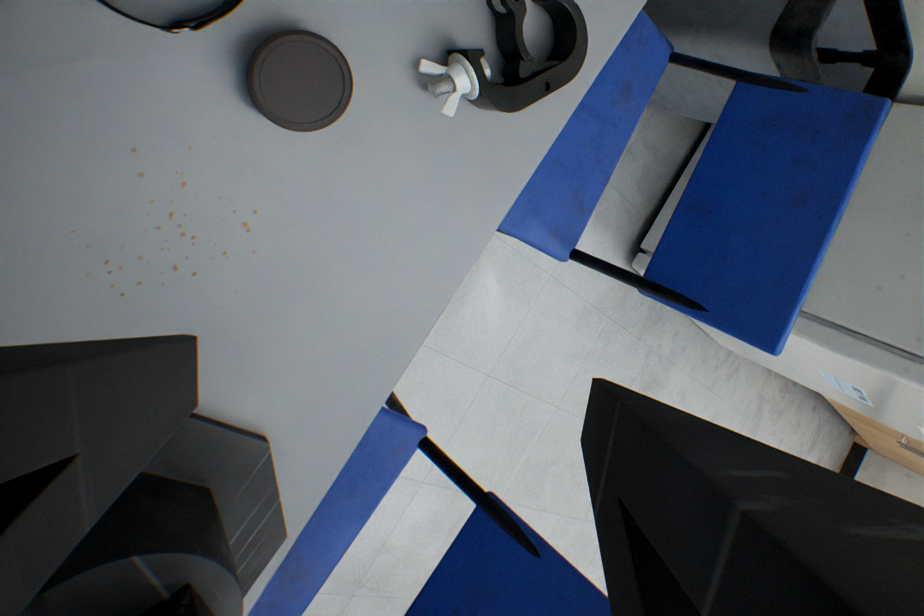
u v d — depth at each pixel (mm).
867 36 1324
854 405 1768
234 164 350
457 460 1515
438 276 470
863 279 1331
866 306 1298
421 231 450
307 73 345
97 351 56
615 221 1696
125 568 289
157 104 317
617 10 527
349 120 391
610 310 1782
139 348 61
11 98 276
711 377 2314
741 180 879
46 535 52
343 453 451
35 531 50
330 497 768
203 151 337
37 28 276
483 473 1591
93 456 56
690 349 2153
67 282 309
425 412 1406
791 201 831
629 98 960
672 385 2132
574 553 1985
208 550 324
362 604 1421
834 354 1307
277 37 330
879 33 1297
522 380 1603
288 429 416
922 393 1186
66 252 305
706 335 2205
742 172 883
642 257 1713
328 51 351
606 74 912
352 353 435
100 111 301
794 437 3101
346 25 374
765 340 783
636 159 1689
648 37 954
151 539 304
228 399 382
